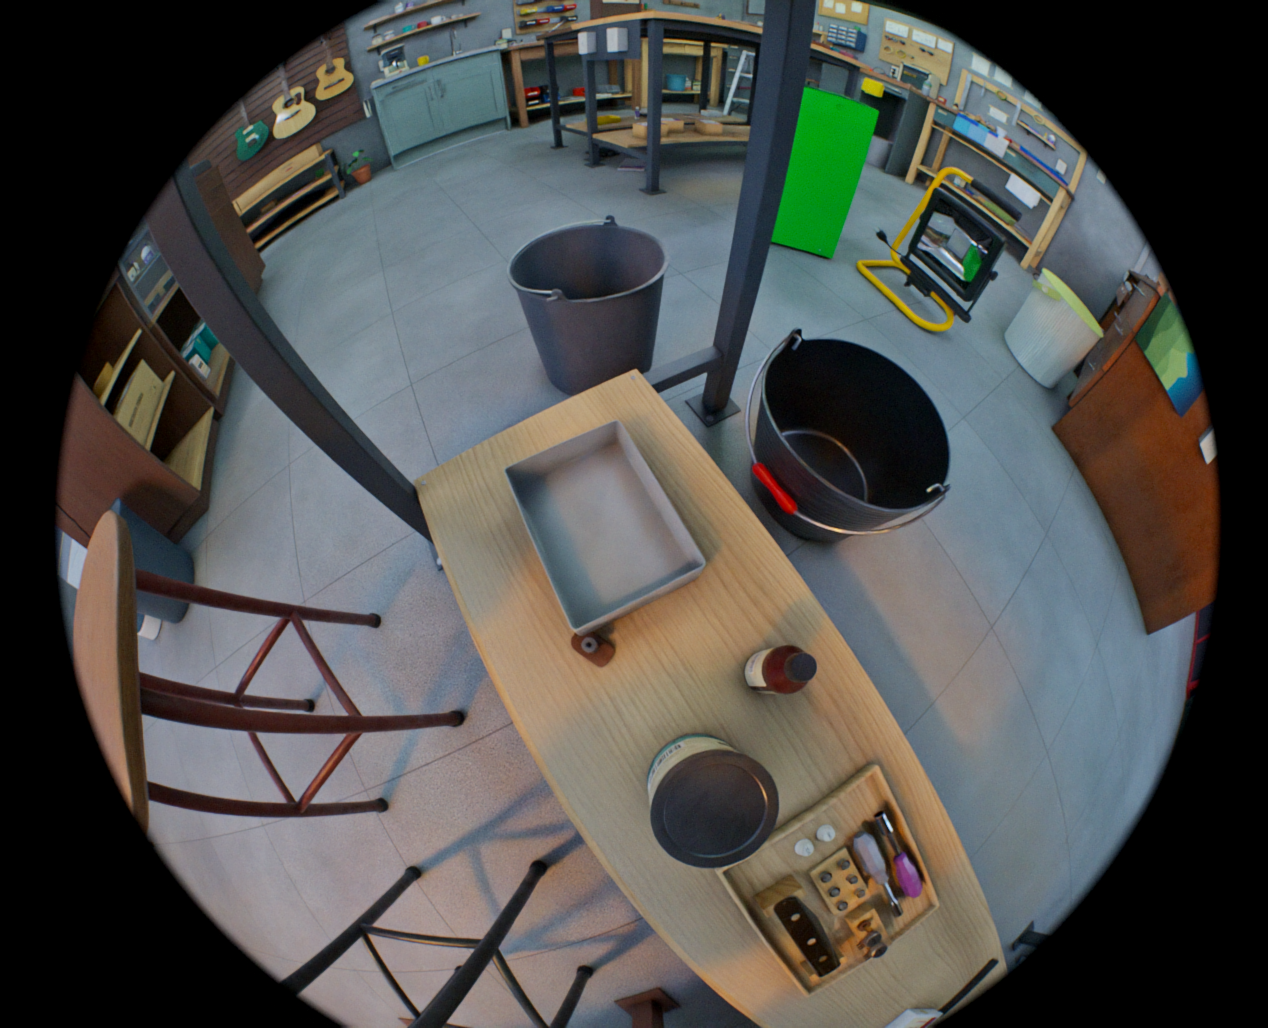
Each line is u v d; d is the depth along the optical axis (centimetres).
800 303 96.5
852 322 94.3
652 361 85.2
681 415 79.4
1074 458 77.7
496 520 49.7
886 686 57.5
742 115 238.6
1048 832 36.7
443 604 63.9
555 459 50.7
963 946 19.7
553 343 66.9
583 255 72.9
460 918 40.8
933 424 54.2
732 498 50.9
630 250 70.4
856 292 101.2
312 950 27.2
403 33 79.9
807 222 98.6
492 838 48.3
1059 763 44.6
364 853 44.1
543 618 44.8
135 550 39.9
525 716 40.3
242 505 72.3
